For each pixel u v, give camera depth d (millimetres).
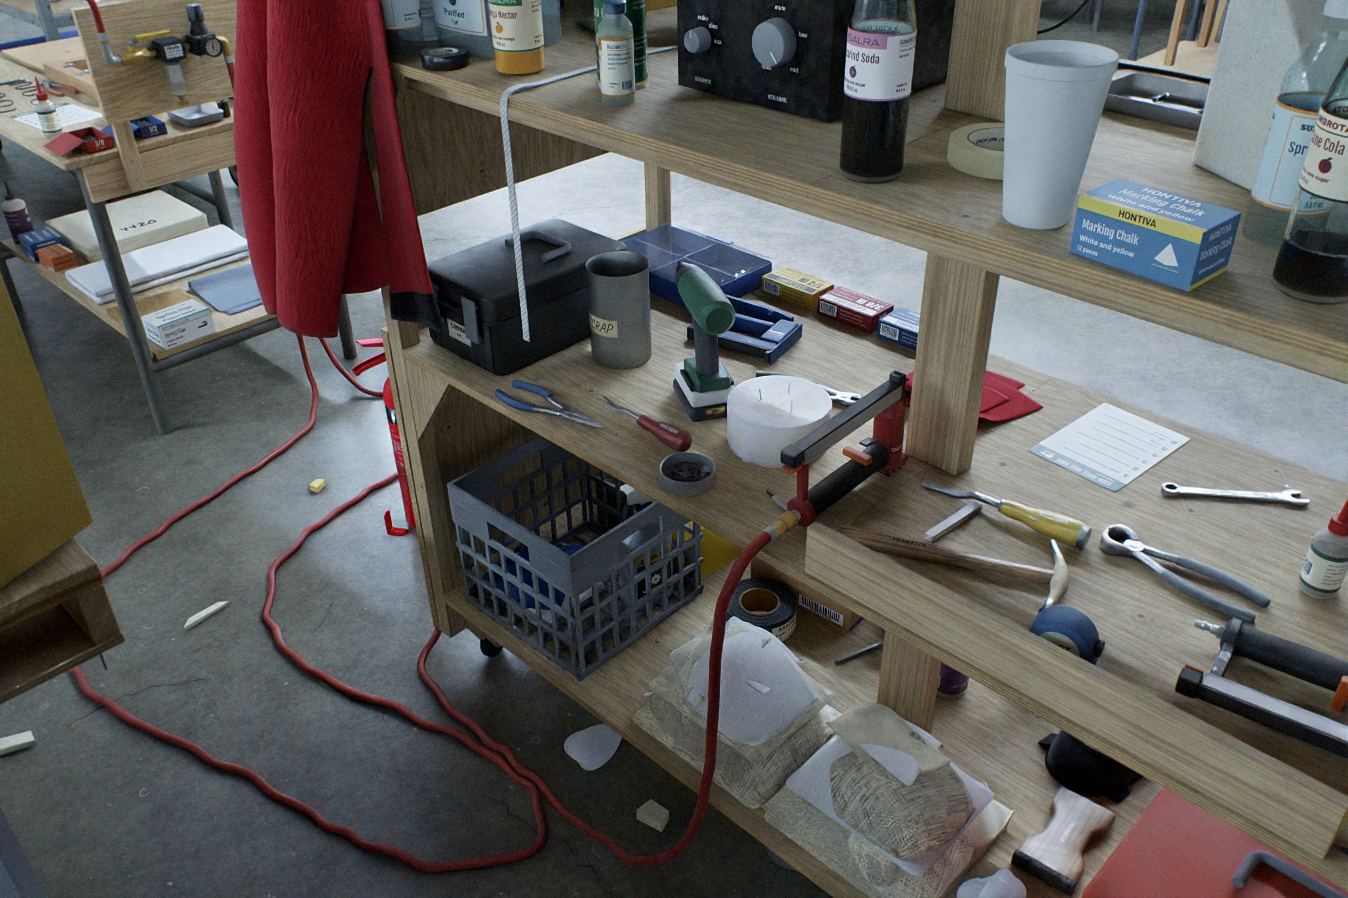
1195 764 1102
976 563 1392
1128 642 1291
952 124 1303
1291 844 1059
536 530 2275
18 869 715
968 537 1459
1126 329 3586
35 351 3595
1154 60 5464
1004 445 1639
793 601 2109
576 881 1926
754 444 1590
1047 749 1862
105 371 3475
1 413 1396
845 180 1154
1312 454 2974
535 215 4496
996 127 1213
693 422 1708
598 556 1918
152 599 2566
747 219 4420
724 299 1599
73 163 2684
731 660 1800
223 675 2357
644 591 2138
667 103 1393
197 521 2814
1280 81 1047
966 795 1645
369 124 1704
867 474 1536
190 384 3397
